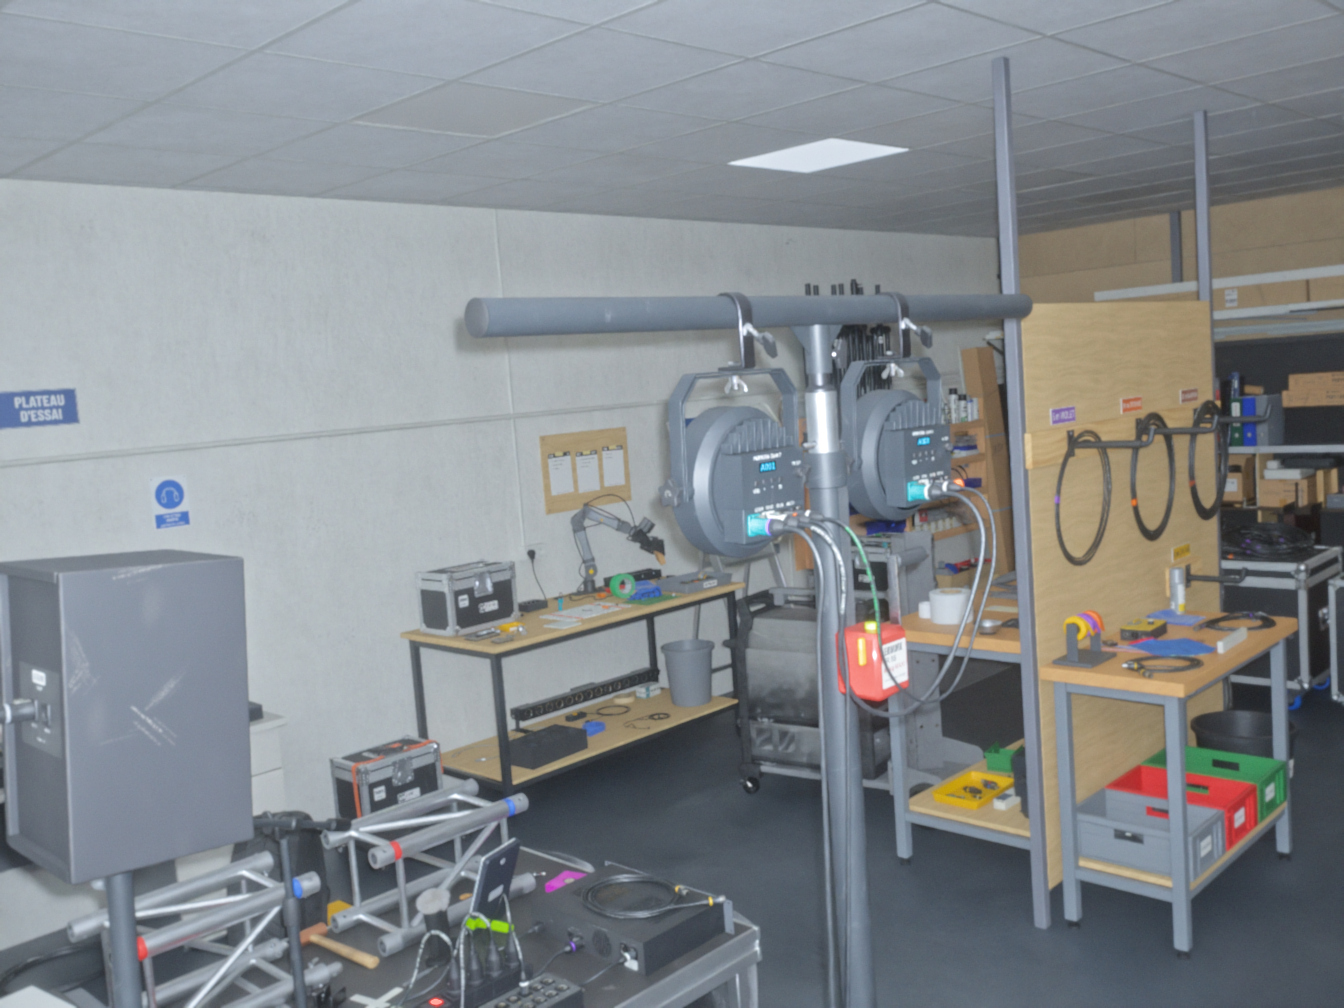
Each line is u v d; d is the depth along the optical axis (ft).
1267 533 20.796
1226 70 13.545
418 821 11.276
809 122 14.603
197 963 13.647
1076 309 13.245
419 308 18.452
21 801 5.512
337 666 17.531
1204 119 15.714
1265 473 25.903
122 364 15.322
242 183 15.757
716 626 23.335
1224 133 17.686
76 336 14.926
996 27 11.030
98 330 15.110
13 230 14.410
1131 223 28.526
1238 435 26.263
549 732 18.321
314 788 17.295
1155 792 14.072
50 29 9.116
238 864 10.385
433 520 18.678
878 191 20.846
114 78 10.526
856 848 6.834
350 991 9.964
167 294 15.716
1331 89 15.057
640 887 10.874
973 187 21.248
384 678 18.092
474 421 19.101
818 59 11.670
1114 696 12.243
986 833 13.975
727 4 9.727
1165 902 13.334
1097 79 13.483
